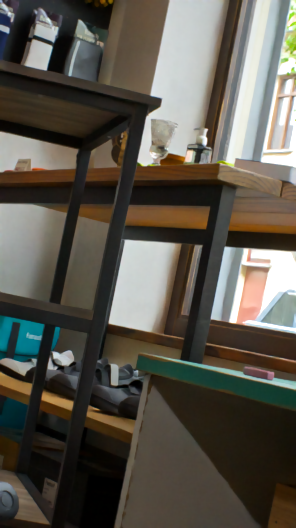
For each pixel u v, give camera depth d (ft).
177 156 10.725
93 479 8.982
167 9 12.258
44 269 12.833
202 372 5.398
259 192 7.349
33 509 6.490
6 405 11.876
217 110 12.353
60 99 6.181
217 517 6.102
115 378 9.596
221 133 12.326
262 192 7.322
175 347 10.650
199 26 12.425
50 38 12.423
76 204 7.846
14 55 12.494
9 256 12.643
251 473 6.183
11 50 12.476
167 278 12.390
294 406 4.775
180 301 12.256
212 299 7.300
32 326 11.930
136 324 12.251
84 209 10.936
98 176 8.518
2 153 12.552
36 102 6.841
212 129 12.348
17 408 11.938
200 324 7.269
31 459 9.733
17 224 12.668
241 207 8.315
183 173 7.506
